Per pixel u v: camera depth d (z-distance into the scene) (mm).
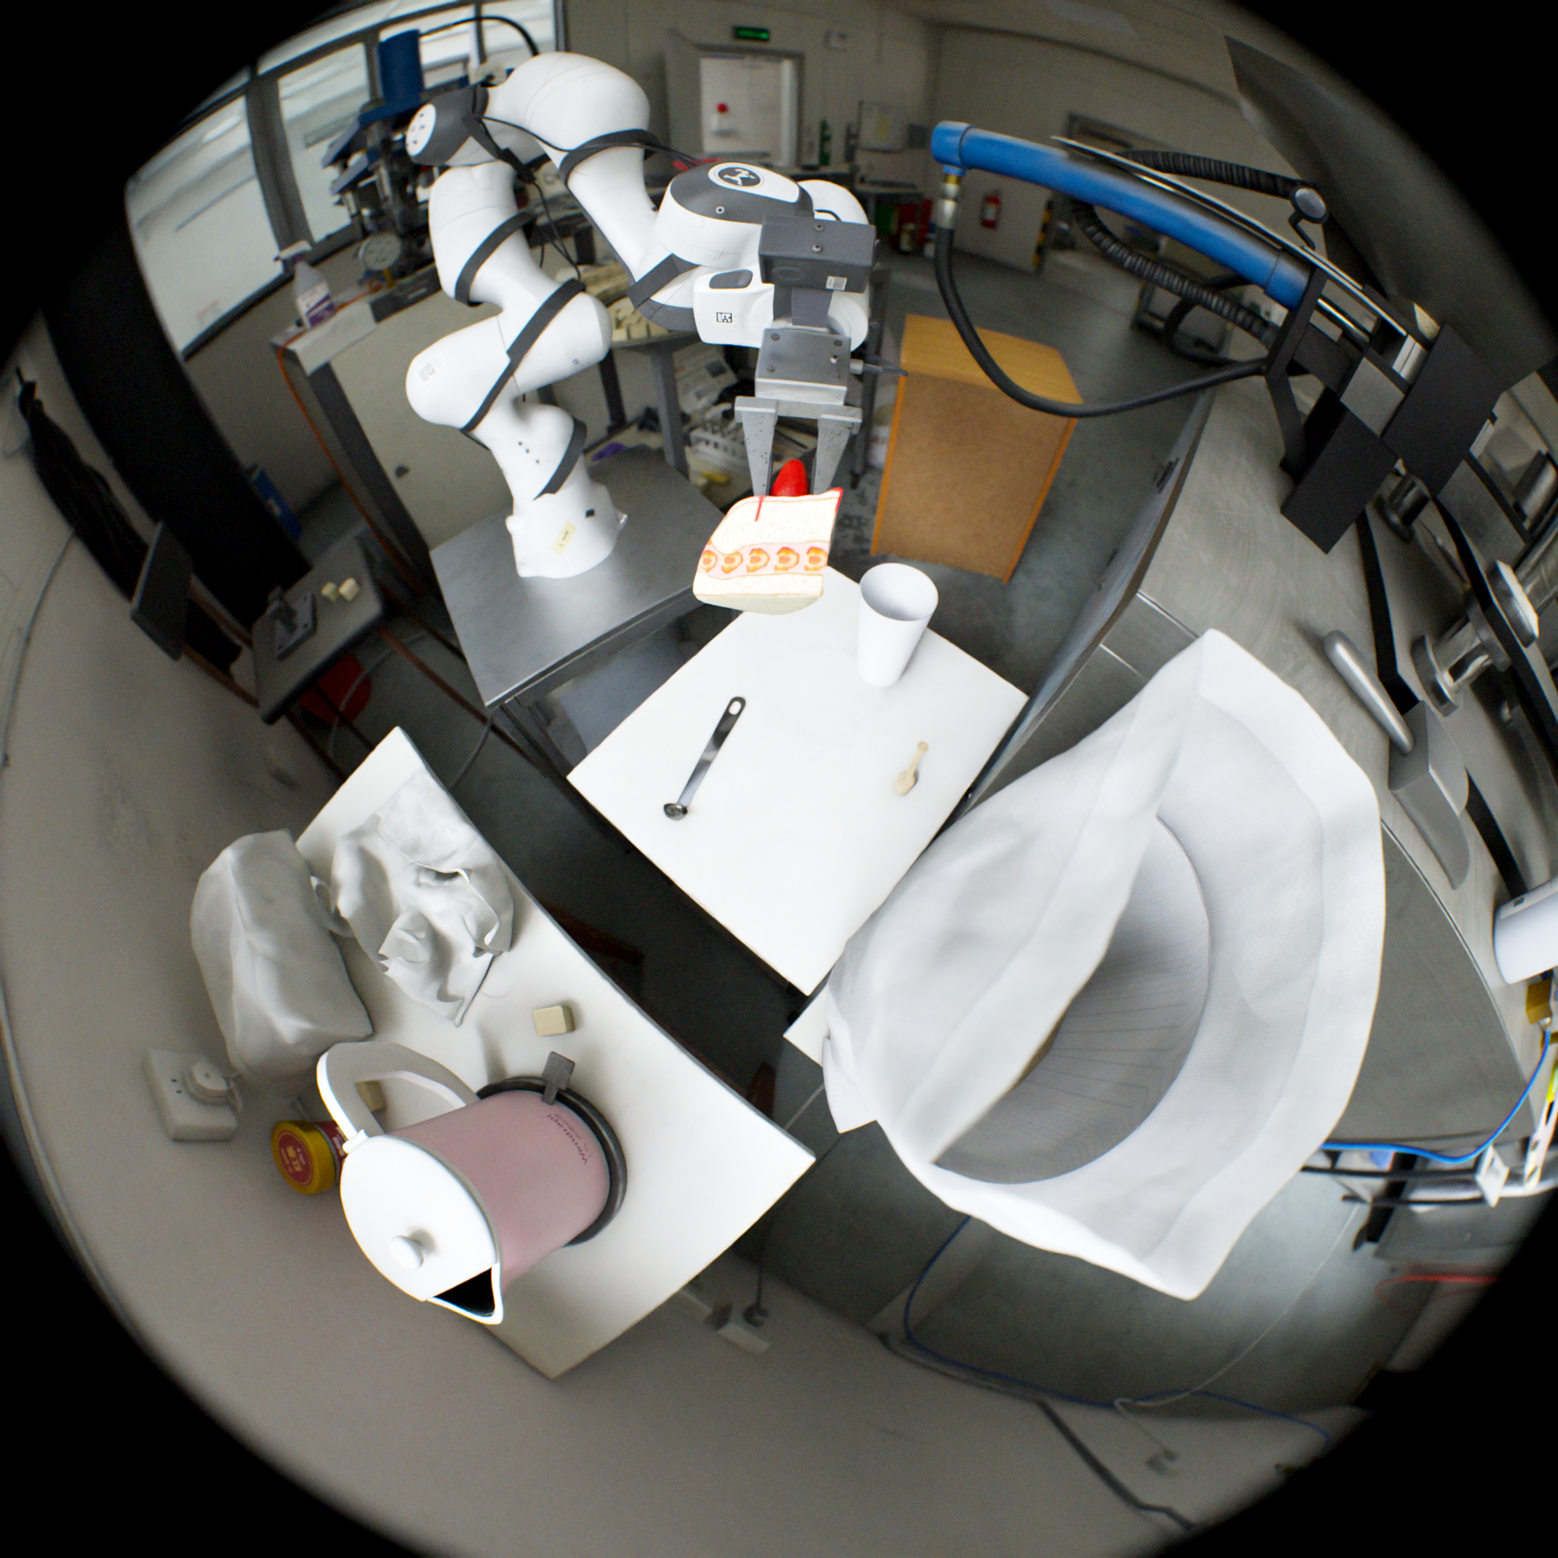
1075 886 184
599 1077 437
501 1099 364
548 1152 317
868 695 703
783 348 306
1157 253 2793
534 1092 407
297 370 790
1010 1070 125
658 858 608
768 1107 650
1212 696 206
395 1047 329
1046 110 2064
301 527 1946
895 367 336
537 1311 313
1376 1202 557
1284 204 1374
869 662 664
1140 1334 681
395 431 987
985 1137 287
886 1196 966
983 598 1683
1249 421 408
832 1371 557
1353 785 160
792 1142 418
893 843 620
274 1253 171
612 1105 426
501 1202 231
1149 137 1726
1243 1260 731
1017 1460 312
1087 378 2598
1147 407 2517
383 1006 446
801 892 595
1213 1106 174
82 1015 130
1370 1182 624
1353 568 304
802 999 1171
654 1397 325
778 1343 592
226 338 992
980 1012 160
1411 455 173
